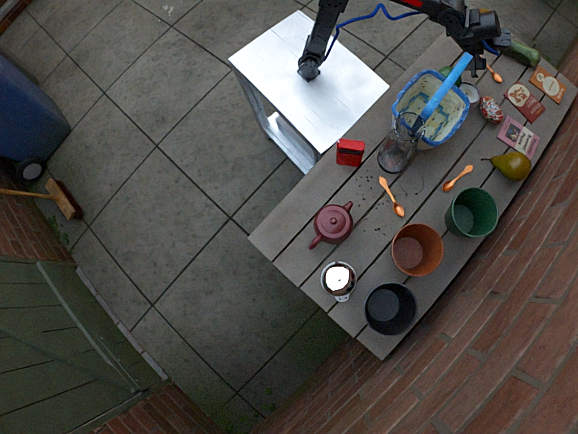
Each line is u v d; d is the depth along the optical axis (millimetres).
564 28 1646
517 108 831
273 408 1461
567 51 1577
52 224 1740
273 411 1463
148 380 1381
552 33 1647
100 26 1975
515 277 519
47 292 1281
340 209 774
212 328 1558
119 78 1862
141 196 1708
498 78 851
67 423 833
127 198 1715
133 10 1963
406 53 1701
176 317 1582
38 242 1511
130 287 1631
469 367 443
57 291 1322
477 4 1723
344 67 994
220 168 1686
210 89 1775
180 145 1732
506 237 692
